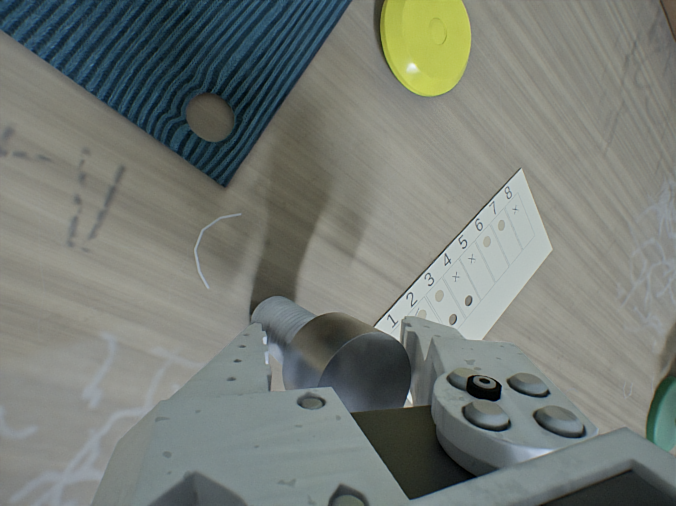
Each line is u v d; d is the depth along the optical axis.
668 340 0.370
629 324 0.324
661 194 0.328
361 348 0.099
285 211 0.155
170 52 0.127
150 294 0.133
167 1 0.125
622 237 0.301
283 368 0.110
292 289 0.161
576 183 0.260
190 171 0.136
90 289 0.124
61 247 0.119
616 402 0.327
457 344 0.080
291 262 0.159
